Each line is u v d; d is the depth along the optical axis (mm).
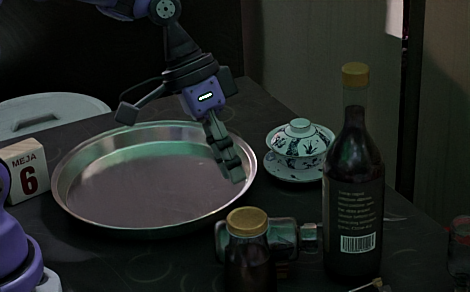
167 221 1150
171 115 1433
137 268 1068
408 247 1076
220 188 1216
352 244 979
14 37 2324
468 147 1997
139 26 2501
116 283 1044
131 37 2503
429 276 1023
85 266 1078
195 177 1246
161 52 2576
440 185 2147
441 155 2105
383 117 2335
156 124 1340
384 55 2242
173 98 1490
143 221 1153
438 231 1102
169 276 1050
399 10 2128
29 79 2399
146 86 2600
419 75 2139
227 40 2677
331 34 2437
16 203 1213
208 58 969
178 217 1157
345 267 998
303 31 2554
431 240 1086
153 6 947
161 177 1252
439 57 2001
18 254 906
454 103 1993
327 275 1035
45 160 1217
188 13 2565
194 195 1204
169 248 1102
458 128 2008
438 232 1100
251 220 890
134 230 1085
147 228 1090
